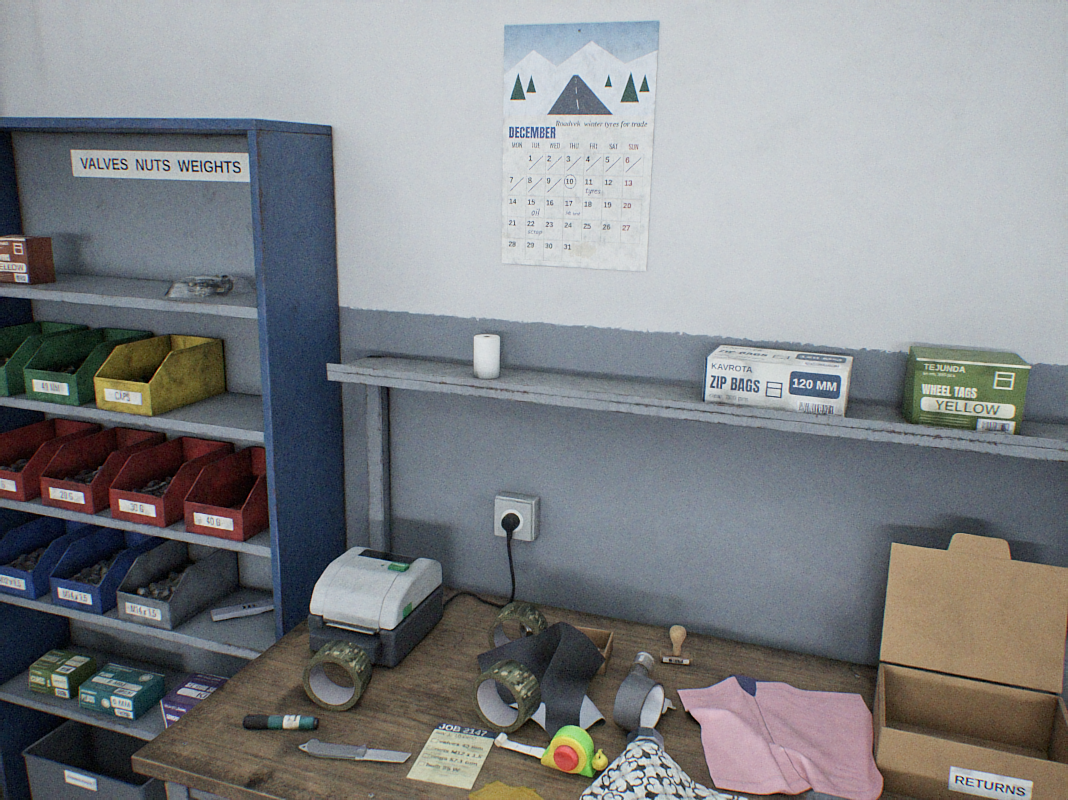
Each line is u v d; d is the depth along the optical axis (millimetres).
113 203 2109
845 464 1701
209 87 1975
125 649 2438
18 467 2171
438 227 1869
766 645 1838
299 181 1796
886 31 1514
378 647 1676
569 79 1706
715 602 1854
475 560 2025
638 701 1486
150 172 2053
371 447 1995
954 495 1648
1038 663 1492
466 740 1499
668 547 1861
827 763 1456
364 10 1814
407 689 1645
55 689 2248
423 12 1774
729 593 1839
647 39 1642
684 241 1706
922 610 1556
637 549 1885
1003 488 1617
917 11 1492
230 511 1889
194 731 1510
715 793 1372
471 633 1847
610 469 1864
